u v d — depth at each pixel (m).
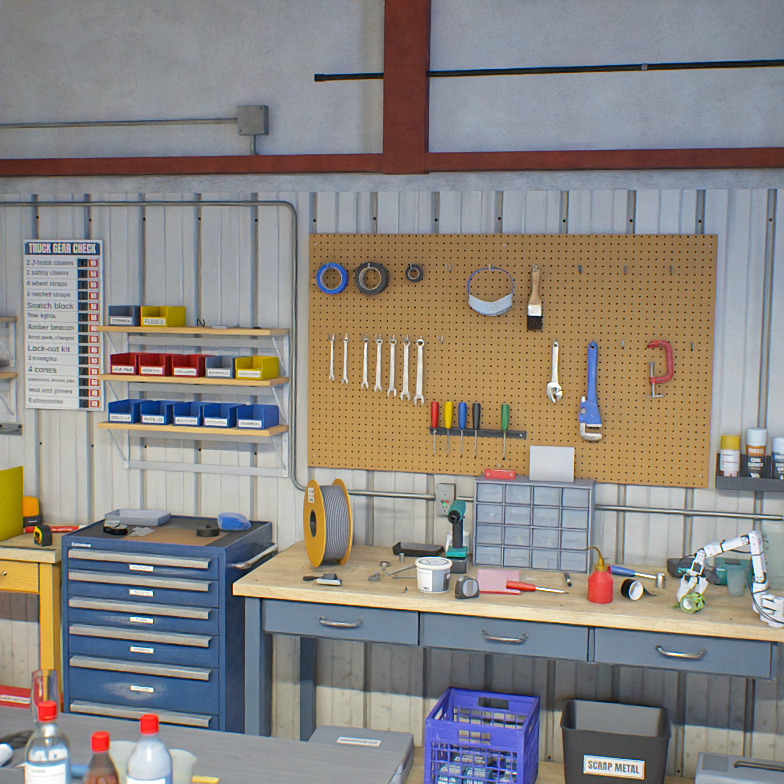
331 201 4.174
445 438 4.119
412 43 3.985
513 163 3.939
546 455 3.940
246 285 4.284
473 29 4.003
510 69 3.915
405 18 3.984
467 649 3.552
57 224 4.457
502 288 4.021
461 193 4.055
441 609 3.526
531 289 3.996
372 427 4.184
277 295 4.260
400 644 3.621
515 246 3.997
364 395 4.181
